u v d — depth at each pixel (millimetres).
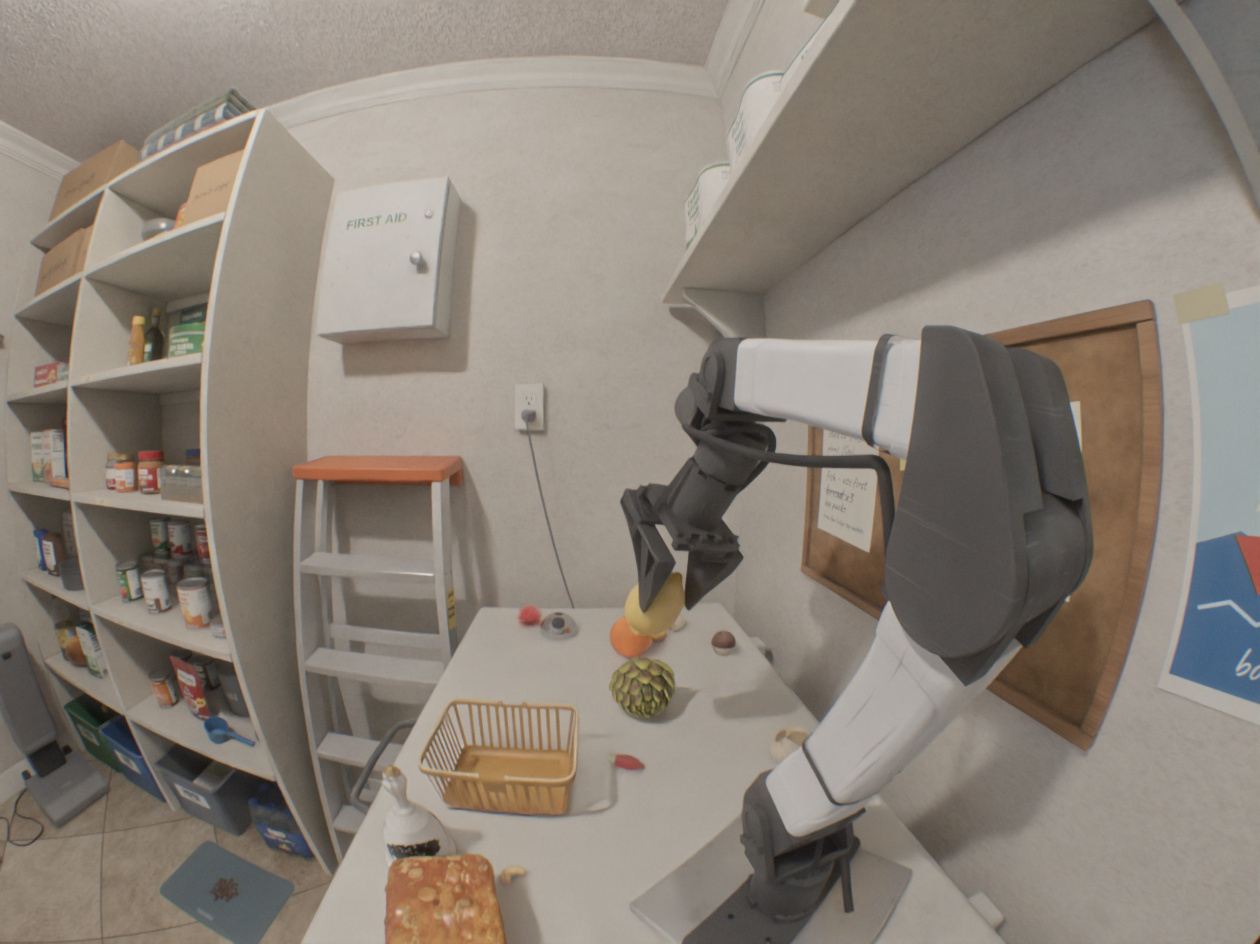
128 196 607
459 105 971
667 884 260
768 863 207
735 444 327
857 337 569
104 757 588
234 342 675
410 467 857
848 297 582
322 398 985
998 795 234
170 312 900
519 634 831
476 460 1027
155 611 667
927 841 298
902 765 164
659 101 1018
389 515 1014
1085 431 216
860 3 170
